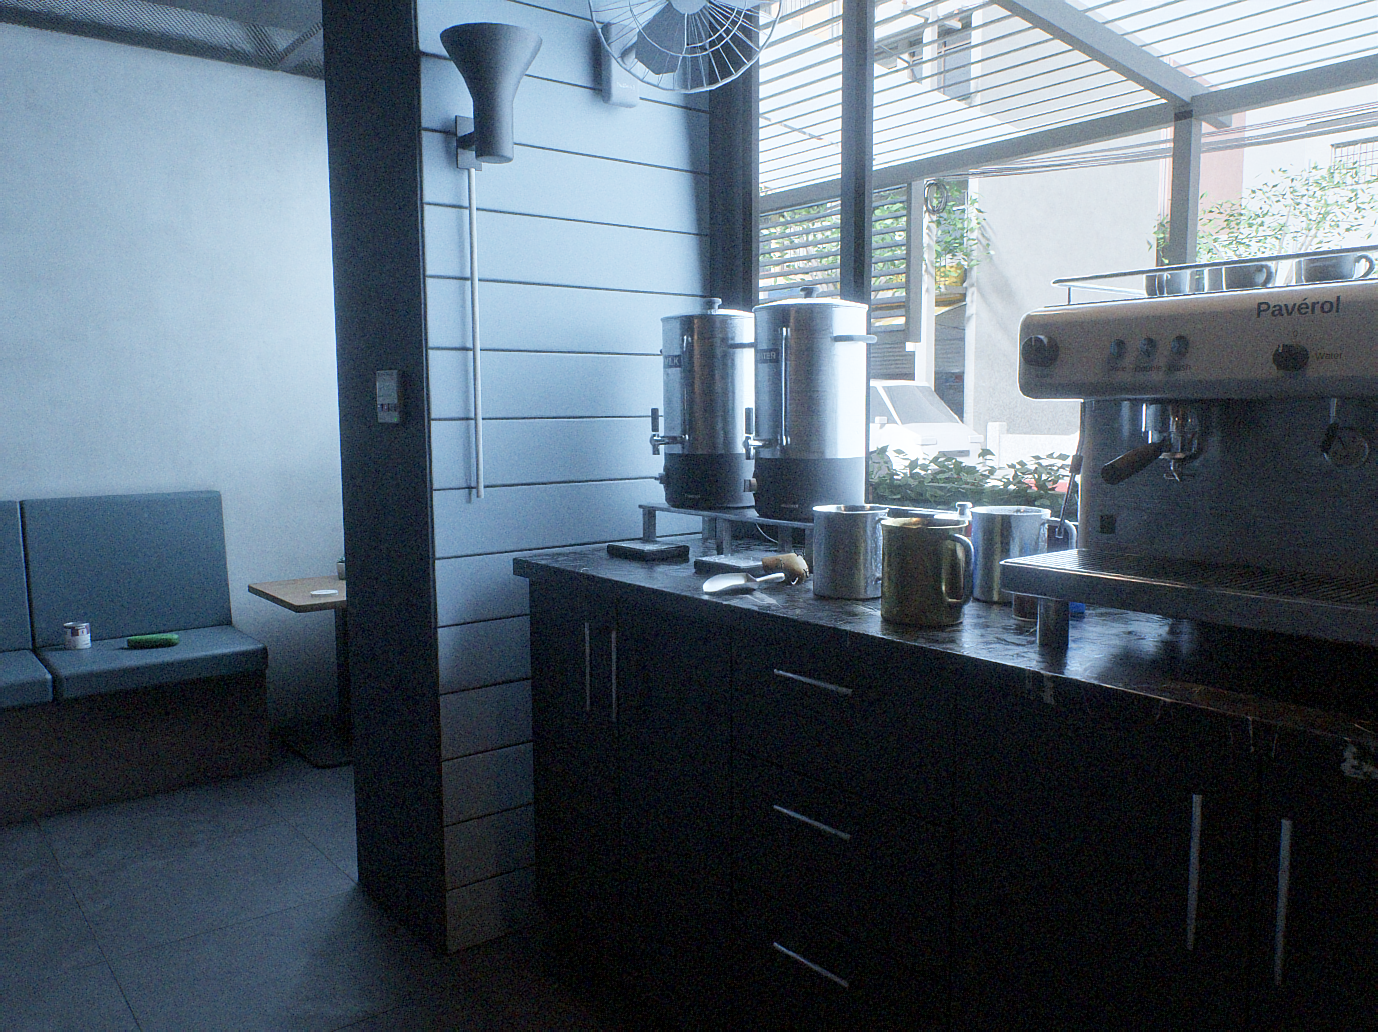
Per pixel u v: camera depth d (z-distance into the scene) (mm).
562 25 2477
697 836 2004
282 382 4170
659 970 2134
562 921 2423
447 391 2377
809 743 1749
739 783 1897
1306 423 1345
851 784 1681
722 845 1947
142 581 3823
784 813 1743
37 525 3633
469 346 2401
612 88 2508
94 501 3740
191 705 3595
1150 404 1379
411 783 2557
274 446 4171
